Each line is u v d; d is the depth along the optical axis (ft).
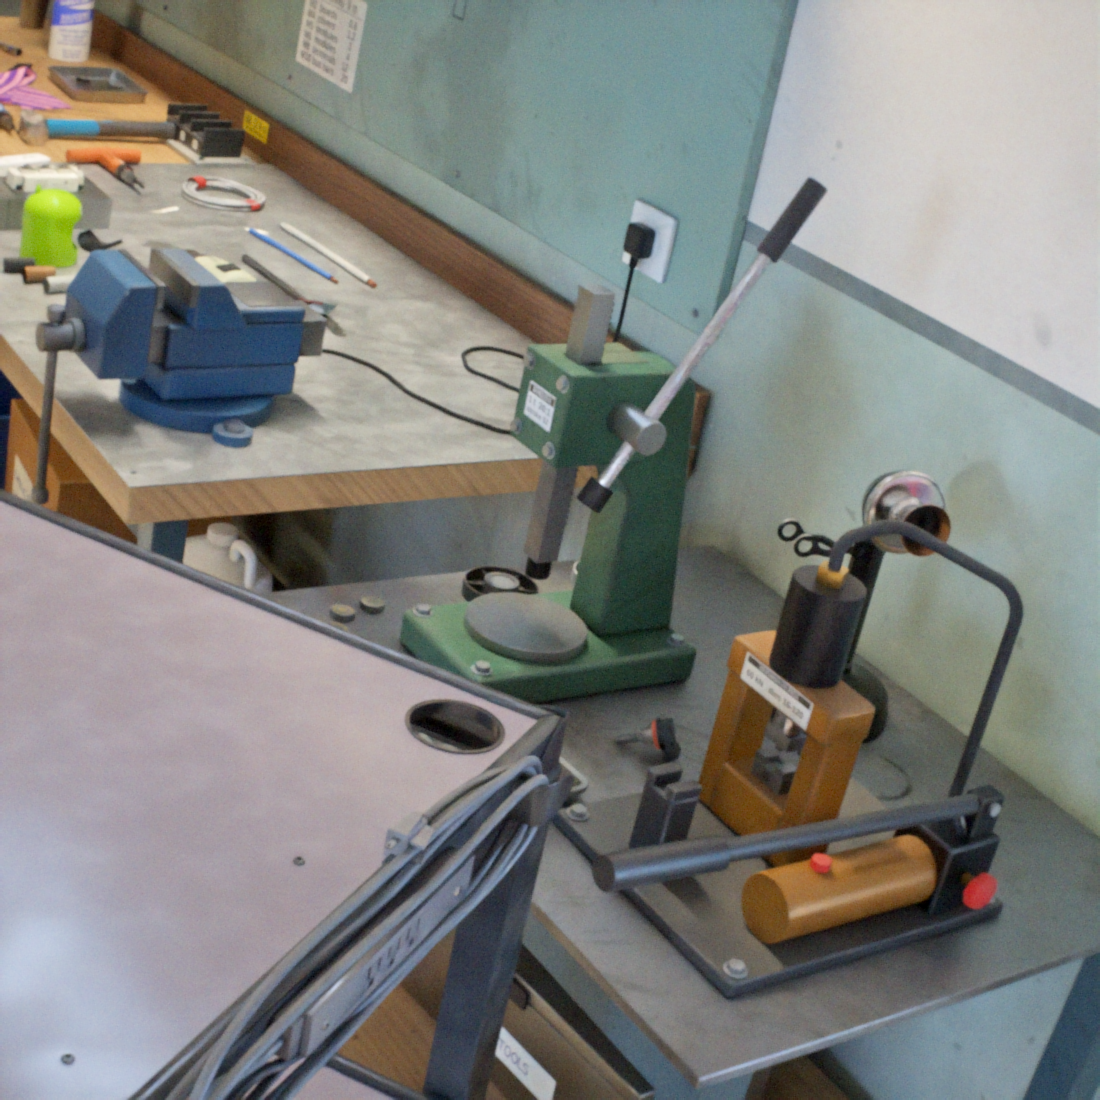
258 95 10.421
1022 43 5.792
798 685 5.031
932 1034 6.554
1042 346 5.868
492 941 4.465
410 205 8.969
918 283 6.305
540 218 8.058
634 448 5.546
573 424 5.565
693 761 5.753
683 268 7.268
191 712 3.883
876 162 6.412
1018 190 5.882
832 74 6.548
